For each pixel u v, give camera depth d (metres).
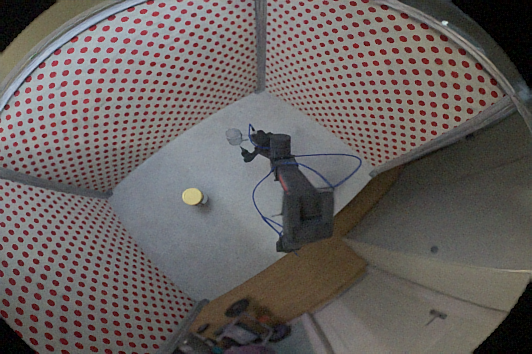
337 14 0.200
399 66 0.246
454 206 0.513
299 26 0.318
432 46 0.115
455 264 0.295
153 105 0.506
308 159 0.716
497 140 0.302
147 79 0.389
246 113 0.787
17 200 0.191
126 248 0.555
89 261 0.340
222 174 0.711
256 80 0.734
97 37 0.143
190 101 0.614
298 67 0.519
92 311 0.195
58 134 0.292
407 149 0.460
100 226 0.517
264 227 0.652
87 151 0.440
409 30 0.120
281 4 0.244
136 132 0.559
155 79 0.410
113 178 0.662
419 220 0.714
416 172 1.192
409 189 1.096
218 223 0.661
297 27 0.326
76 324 0.117
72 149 0.377
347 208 1.497
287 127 0.759
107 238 0.503
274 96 0.813
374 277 1.187
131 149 0.614
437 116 0.271
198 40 0.351
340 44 0.308
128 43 0.226
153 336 0.256
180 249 0.637
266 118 0.775
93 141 0.431
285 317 1.237
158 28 0.232
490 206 0.269
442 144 0.300
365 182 0.682
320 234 0.281
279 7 0.262
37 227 0.230
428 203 0.748
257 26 0.381
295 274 1.363
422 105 0.289
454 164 0.707
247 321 1.236
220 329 1.011
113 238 0.534
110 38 0.174
